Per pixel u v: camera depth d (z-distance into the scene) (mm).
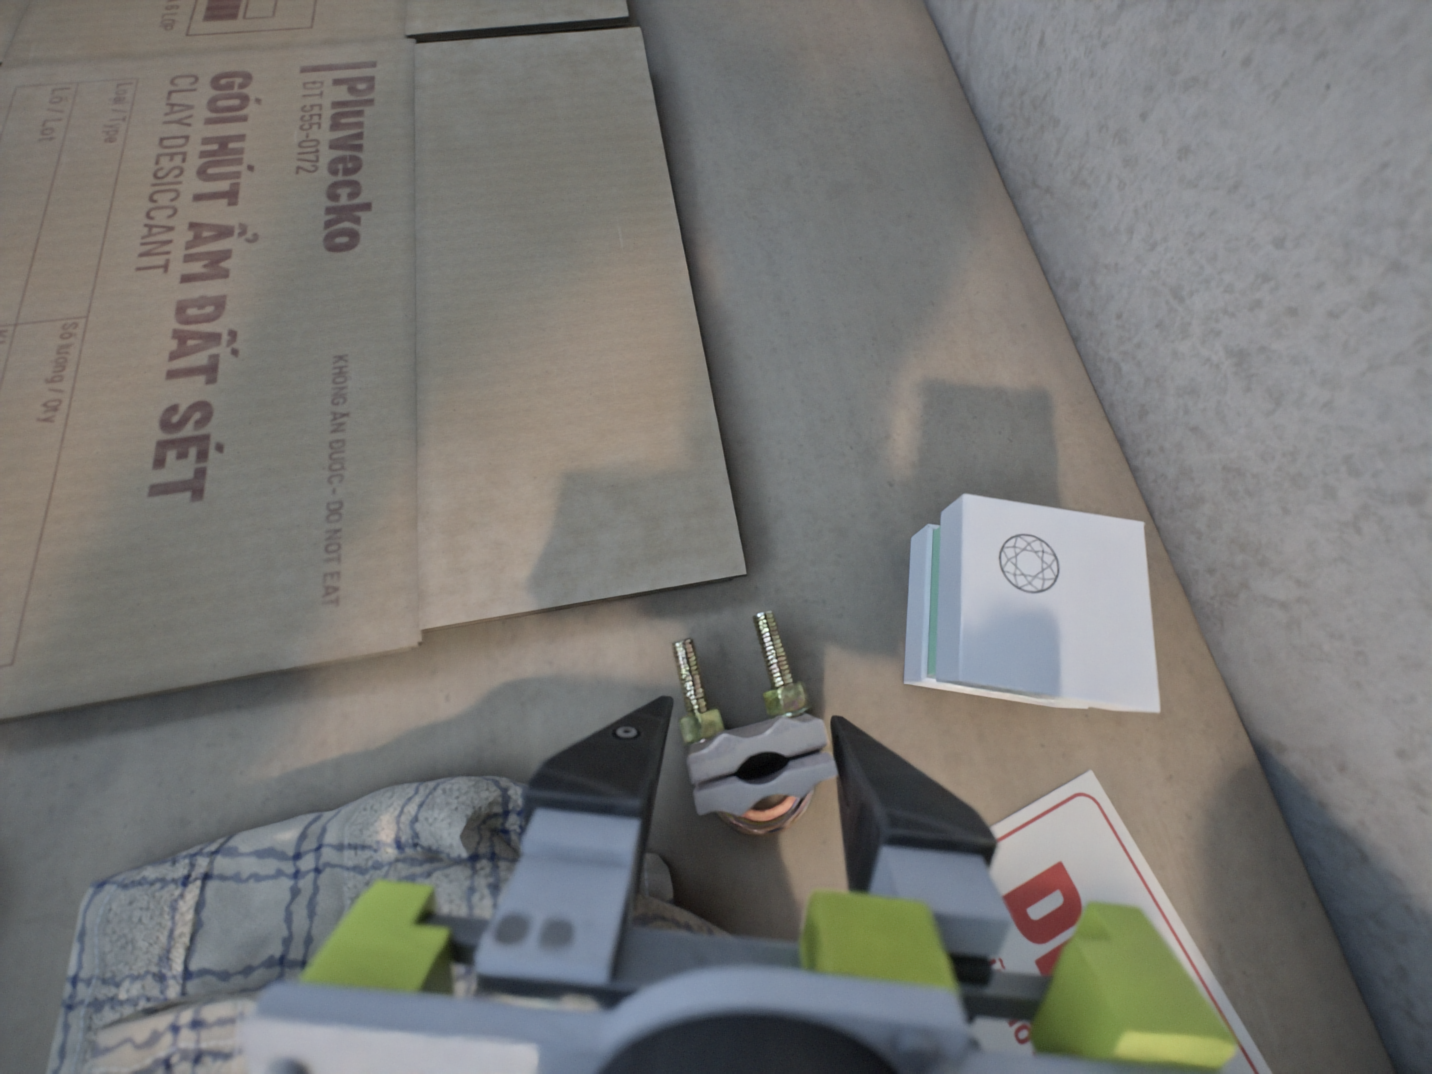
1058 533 167
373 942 97
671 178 270
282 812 177
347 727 185
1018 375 243
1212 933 178
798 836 182
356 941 97
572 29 295
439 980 99
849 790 145
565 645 197
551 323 219
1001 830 184
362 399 204
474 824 160
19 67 249
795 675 198
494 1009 84
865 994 81
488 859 153
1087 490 227
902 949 88
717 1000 78
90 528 185
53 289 213
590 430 206
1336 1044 170
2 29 257
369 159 241
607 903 99
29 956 162
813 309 249
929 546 196
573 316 221
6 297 211
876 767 140
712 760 152
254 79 253
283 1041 81
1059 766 192
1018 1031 167
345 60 260
